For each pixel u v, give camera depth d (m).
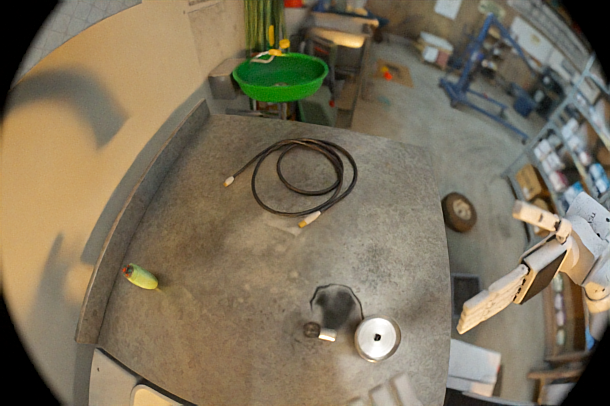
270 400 0.195
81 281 0.222
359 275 0.299
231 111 0.719
